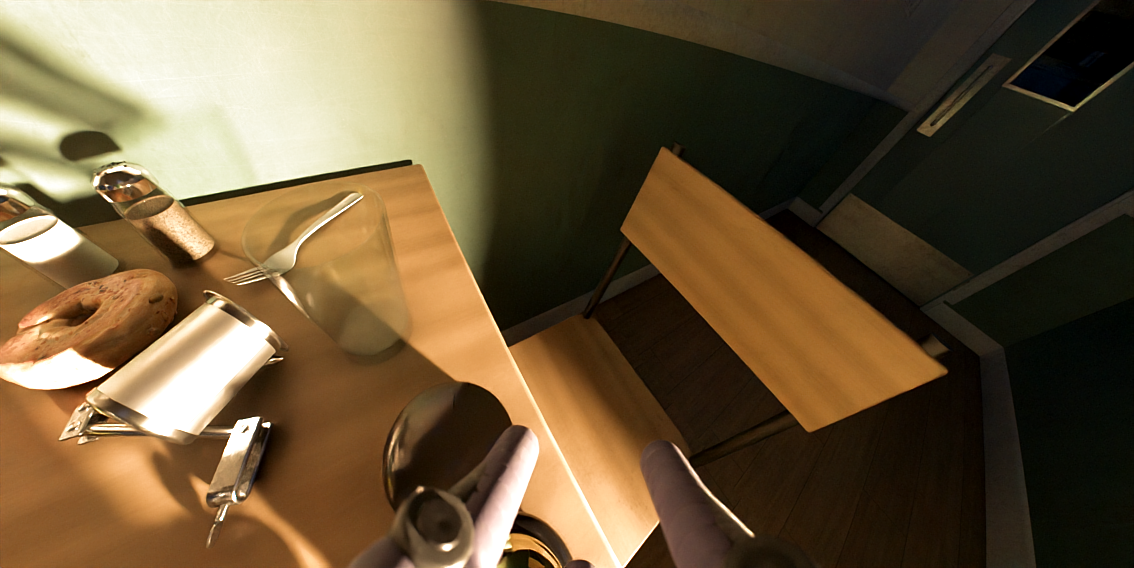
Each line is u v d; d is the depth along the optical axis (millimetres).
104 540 117
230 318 148
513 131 464
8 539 108
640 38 462
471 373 217
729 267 348
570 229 755
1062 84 2948
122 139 222
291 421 171
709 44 551
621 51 462
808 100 1039
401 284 256
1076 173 1143
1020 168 1285
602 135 580
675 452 75
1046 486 841
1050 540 730
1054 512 772
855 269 1944
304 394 182
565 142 541
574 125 523
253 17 223
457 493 52
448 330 237
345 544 140
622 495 420
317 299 229
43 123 188
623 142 630
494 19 334
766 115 924
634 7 411
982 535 864
